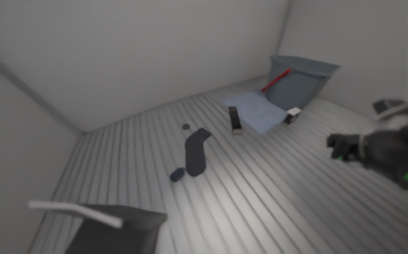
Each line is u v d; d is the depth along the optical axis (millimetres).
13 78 331
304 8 626
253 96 773
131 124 646
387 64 430
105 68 482
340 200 290
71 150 506
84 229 240
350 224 246
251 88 870
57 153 429
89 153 501
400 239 209
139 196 366
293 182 351
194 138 533
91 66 449
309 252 222
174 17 481
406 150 132
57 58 375
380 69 454
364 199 281
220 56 727
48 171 368
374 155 168
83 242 221
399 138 143
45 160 371
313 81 440
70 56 392
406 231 217
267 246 242
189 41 584
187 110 703
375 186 301
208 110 688
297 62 646
